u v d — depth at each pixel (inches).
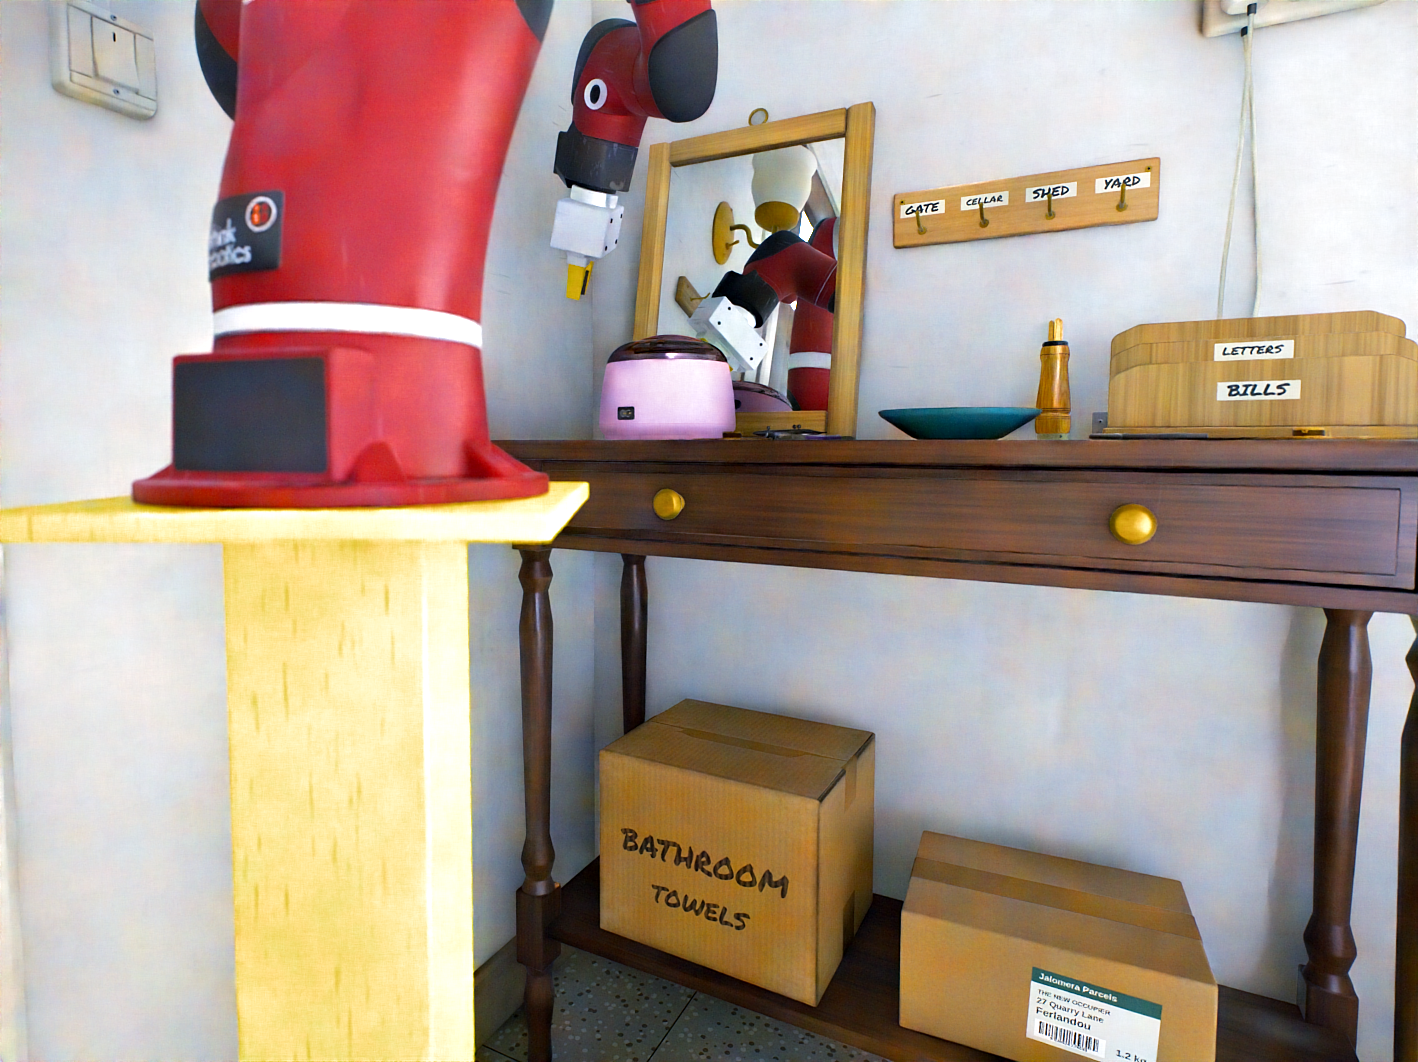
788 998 35.97
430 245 15.45
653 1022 45.83
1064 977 31.32
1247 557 26.20
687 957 38.50
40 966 25.49
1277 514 25.77
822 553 33.14
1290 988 37.04
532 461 39.69
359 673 15.76
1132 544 26.88
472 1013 20.06
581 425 52.13
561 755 51.20
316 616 15.69
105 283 26.59
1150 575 27.70
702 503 35.38
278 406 14.40
